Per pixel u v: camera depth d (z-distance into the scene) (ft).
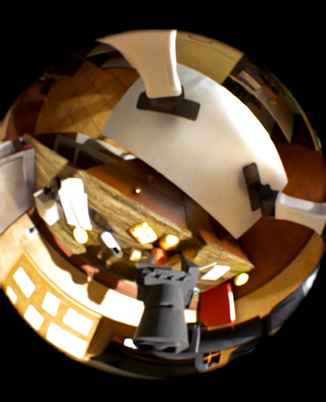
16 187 0.767
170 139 0.976
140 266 0.551
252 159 0.848
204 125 0.834
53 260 1.211
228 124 0.756
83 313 0.807
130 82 2.210
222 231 1.712
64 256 1.418
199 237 1.252
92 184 1.099
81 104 2.709
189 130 0.895
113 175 1.482
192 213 1.813
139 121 0.927
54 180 1.099
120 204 1.148
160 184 2.149
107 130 1.010
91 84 2.132
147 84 0.298
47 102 2.168
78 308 0.832
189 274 0.483
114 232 1.379
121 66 1.501
